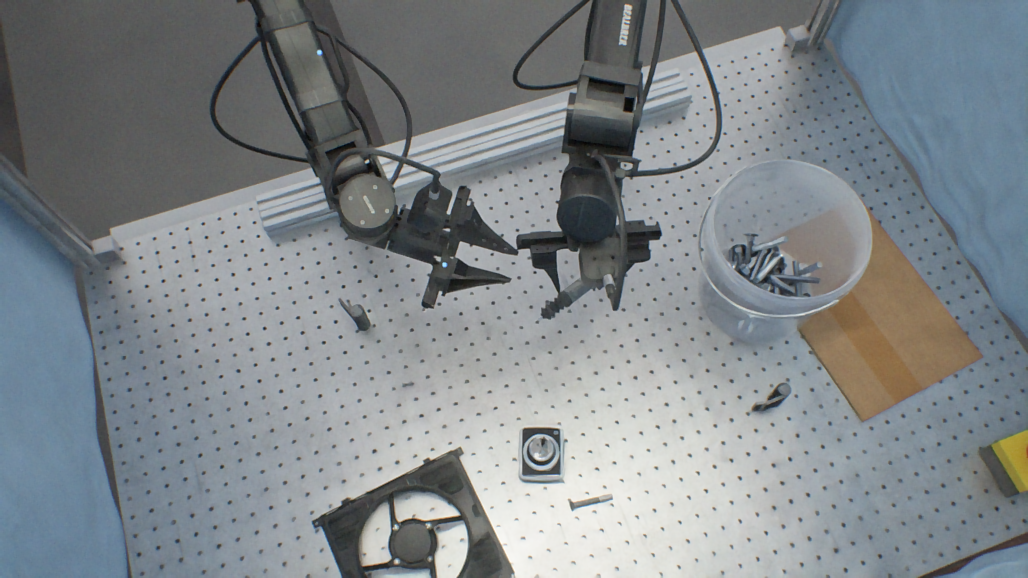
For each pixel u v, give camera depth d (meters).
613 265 0.881
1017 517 1.082
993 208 1.154
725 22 2.335
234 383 1.164
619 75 0.824
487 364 1.173
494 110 2.217
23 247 1.093
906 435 1.127
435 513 1.089
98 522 1.020
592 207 0.828
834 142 1.321
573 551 1.068
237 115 2.216
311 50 0.936
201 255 1.246
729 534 1.075
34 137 2.191
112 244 1.226
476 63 2.282
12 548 0.826
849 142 1.321
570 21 2.340
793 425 1.134
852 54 1.348
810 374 1.163
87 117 2.217
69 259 1.228
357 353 1.181
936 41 1.153
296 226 1.257
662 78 1.339
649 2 2.366
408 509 1.091
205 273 1.234
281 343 1.188
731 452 1.119
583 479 1.106
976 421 1.134
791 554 1.065
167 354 1.182
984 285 1.998
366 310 1.208
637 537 1.075
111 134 2.194
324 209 1.244
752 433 1.130
